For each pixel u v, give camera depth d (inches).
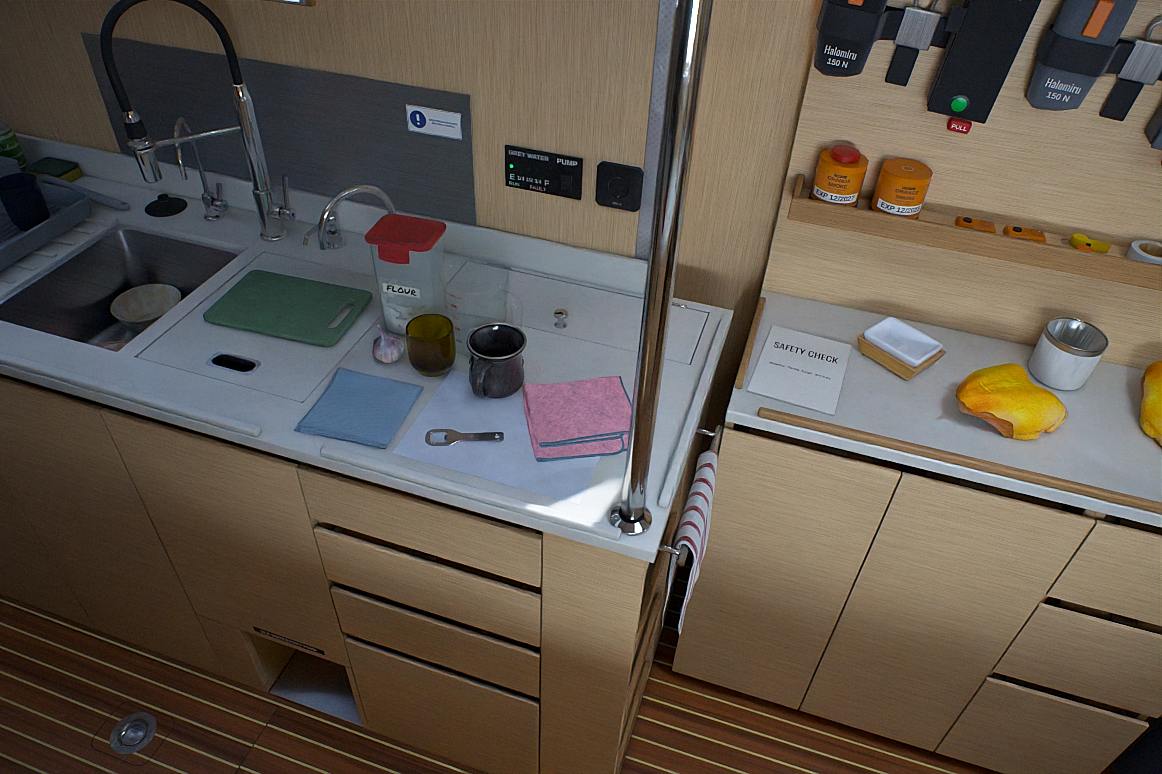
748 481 56.73
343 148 62.24
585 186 57.87
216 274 61.21
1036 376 56.31
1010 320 59.11
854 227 54.26
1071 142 50.51
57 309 63.19
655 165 55.17
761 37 54.69
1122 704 58.69
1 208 66.11
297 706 73.09
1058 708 61.15
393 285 53.20
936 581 56.95
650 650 72.75
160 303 70.16
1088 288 55.83
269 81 60.58
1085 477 49.48
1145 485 49.15
